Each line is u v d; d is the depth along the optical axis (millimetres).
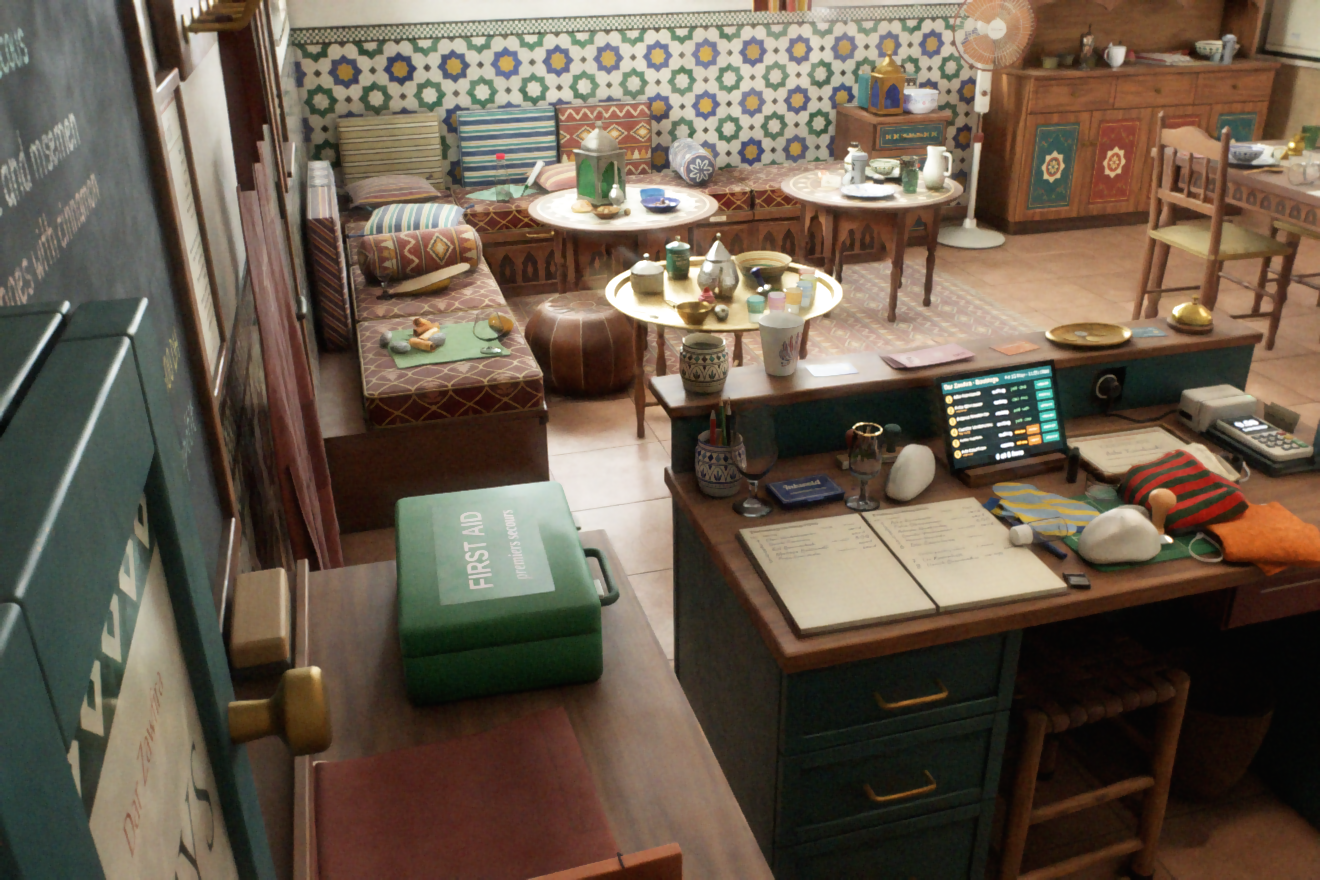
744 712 1785
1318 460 1967
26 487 222
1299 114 6375
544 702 1066
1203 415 2096
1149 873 2084
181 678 339
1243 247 4391
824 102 6071
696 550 1940
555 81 5637
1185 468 1821
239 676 839
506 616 1043
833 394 2010
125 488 275
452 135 5609
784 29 5846
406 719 1046
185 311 927
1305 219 4066
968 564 1686
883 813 1739
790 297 3579
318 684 383
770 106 5998
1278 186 4095
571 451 3830
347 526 3332
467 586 1088
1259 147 4410
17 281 486
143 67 844
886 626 1567
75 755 224
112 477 263
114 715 257
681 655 2145
